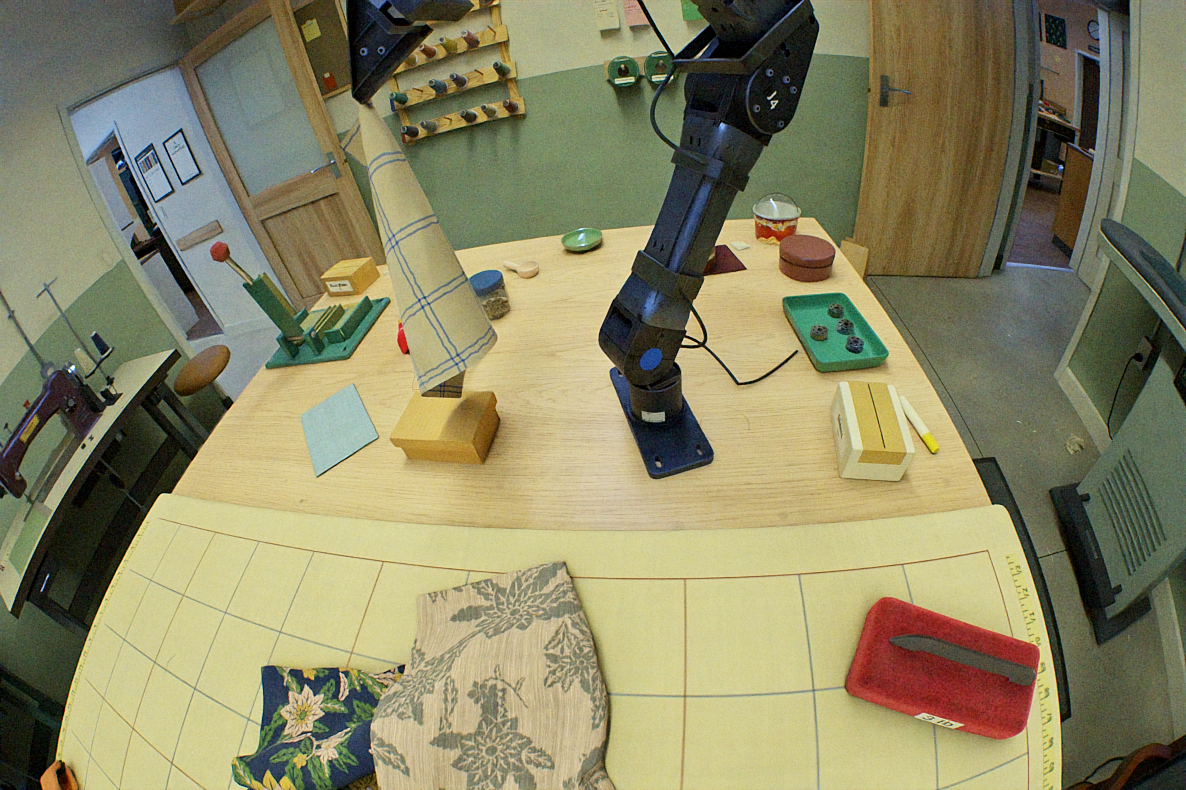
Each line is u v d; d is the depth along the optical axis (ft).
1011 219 5.681
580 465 1.652
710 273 2.436
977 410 4.443
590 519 1.478
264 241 7.855
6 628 2.188
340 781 0.785
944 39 3.749
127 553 1.615
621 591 1.210
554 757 0.876
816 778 0.735
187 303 12.026
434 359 1.249
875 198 5.905
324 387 2.382
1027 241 7.030
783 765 0.783
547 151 6.727
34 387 3.423
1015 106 3.986
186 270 9.075
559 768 0.858
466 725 0.886
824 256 2.124
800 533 1.211
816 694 0.884
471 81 5.884
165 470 5.231
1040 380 4.428
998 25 3.097
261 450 2.089
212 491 1.932
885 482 1.317
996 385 4.615
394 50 0.831
